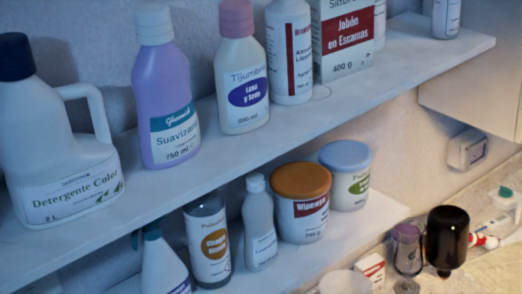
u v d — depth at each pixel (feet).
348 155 5.238
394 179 6.539
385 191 6.516
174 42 4.415
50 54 3.914
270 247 4.822
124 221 3.650
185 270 4.459
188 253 5.053
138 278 4.865
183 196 3.824
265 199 4.636
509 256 6.797
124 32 4.162
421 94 6.245
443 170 7.039
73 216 3.663
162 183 3.916
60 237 3.570
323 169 5.038
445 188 7.192
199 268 4.637
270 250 4.832
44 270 3.418
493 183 7.688
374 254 6.437
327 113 4.456
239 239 5.151
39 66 3.898
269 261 4.866
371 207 5.379
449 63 4.984
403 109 6.231
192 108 4.030
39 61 3.887
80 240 3.541
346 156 5.229
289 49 4.359
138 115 3.908
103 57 4.133
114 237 3.621
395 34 5.394
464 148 6.788
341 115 4.432
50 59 3.925
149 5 3.726
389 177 6.475
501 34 5.410
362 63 4.899
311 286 6.309
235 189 5.239
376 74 4.862
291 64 4.410
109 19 4.068
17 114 3.305
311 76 4.554
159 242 4.226
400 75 4.830
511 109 5.603
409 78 4.786
